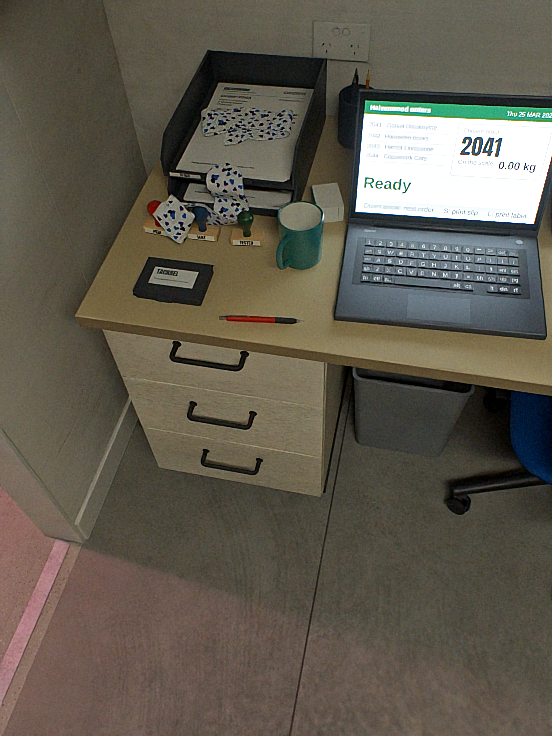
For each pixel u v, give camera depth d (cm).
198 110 132.1
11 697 142.7
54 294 131.3
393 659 143.6
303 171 122.1
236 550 160.0
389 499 166.3
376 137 108.6
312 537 161.1
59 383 138.8
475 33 122.7
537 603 149.5
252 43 133.6
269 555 158.8
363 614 149.6
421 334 103.9
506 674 141.0
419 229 116.1
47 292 128.6
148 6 132.3
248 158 121.0
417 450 171.1
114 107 145.2
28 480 135.2
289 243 109.0
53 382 136.2
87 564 159.6
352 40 127.7
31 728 138.9
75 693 142.5
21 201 115.7
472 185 110.5
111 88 142.5
